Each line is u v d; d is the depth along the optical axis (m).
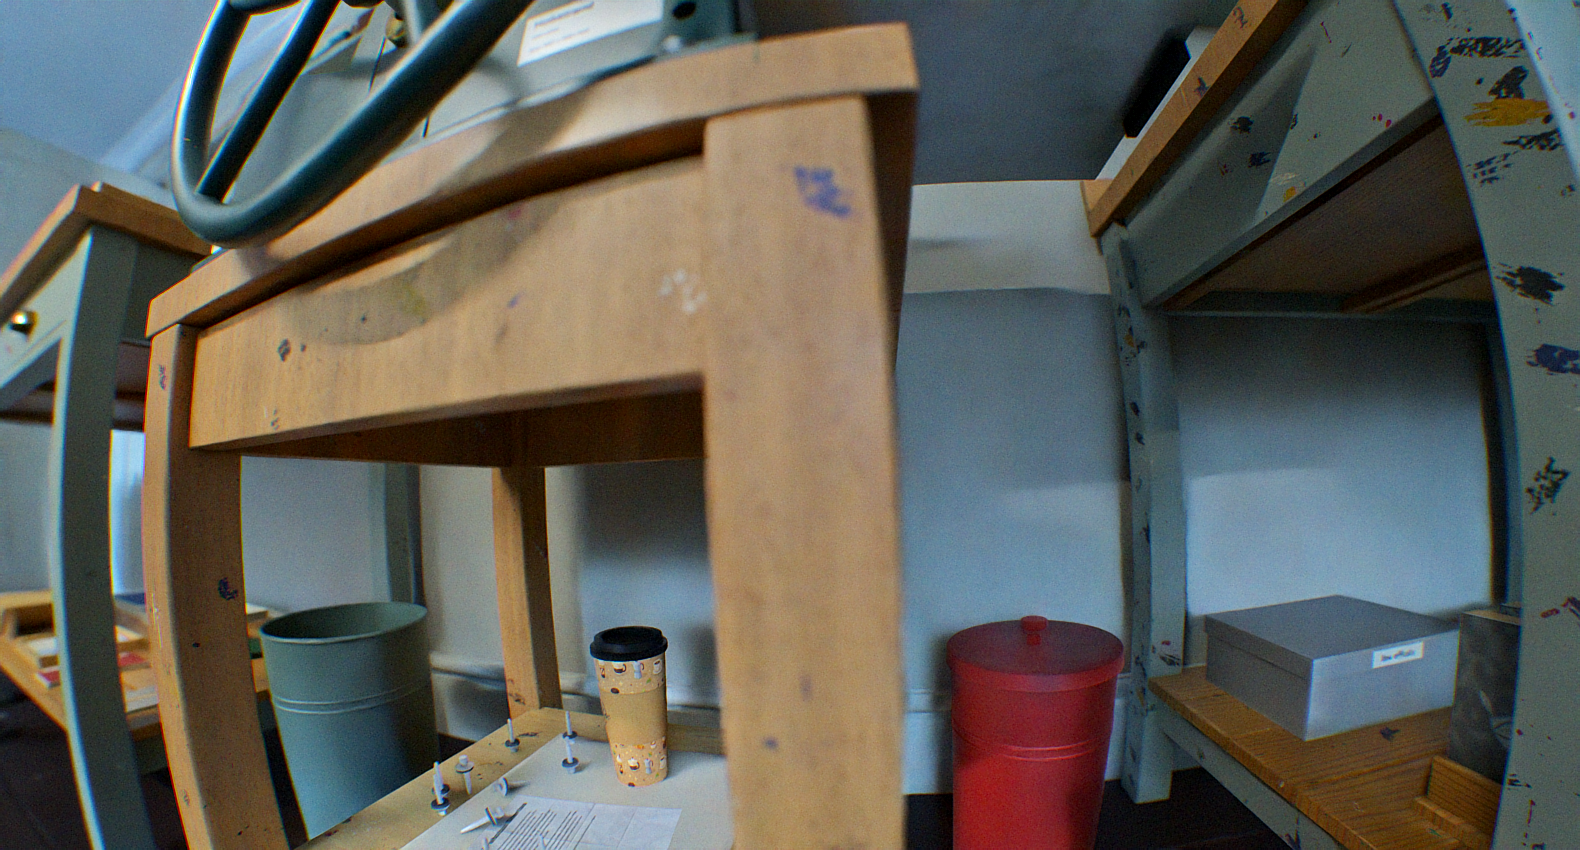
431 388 0.200
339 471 0.960
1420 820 0.210
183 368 0.246
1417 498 0.575
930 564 0.731
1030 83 0.388
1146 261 0.571
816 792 0.147
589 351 0.186
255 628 0.811
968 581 0.720
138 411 0.802
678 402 0.646
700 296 0.179
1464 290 0.454
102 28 0.908
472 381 0.196
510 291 0.195
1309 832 0.277
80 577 0.326
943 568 0.727
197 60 0.202
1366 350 0.606
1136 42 0.319
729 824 0.405
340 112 0.245
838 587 0.150
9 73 0.861
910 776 0.699
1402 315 0.532
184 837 0.400
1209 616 0.535
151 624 0.235
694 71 0.168
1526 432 0.142
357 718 0.486
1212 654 0.526
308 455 0.366
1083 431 0.700
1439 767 0.210
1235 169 0.367
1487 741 0.188
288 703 0.449
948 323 0.742
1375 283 0.482
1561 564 0.125
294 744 0.449
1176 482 0.587
